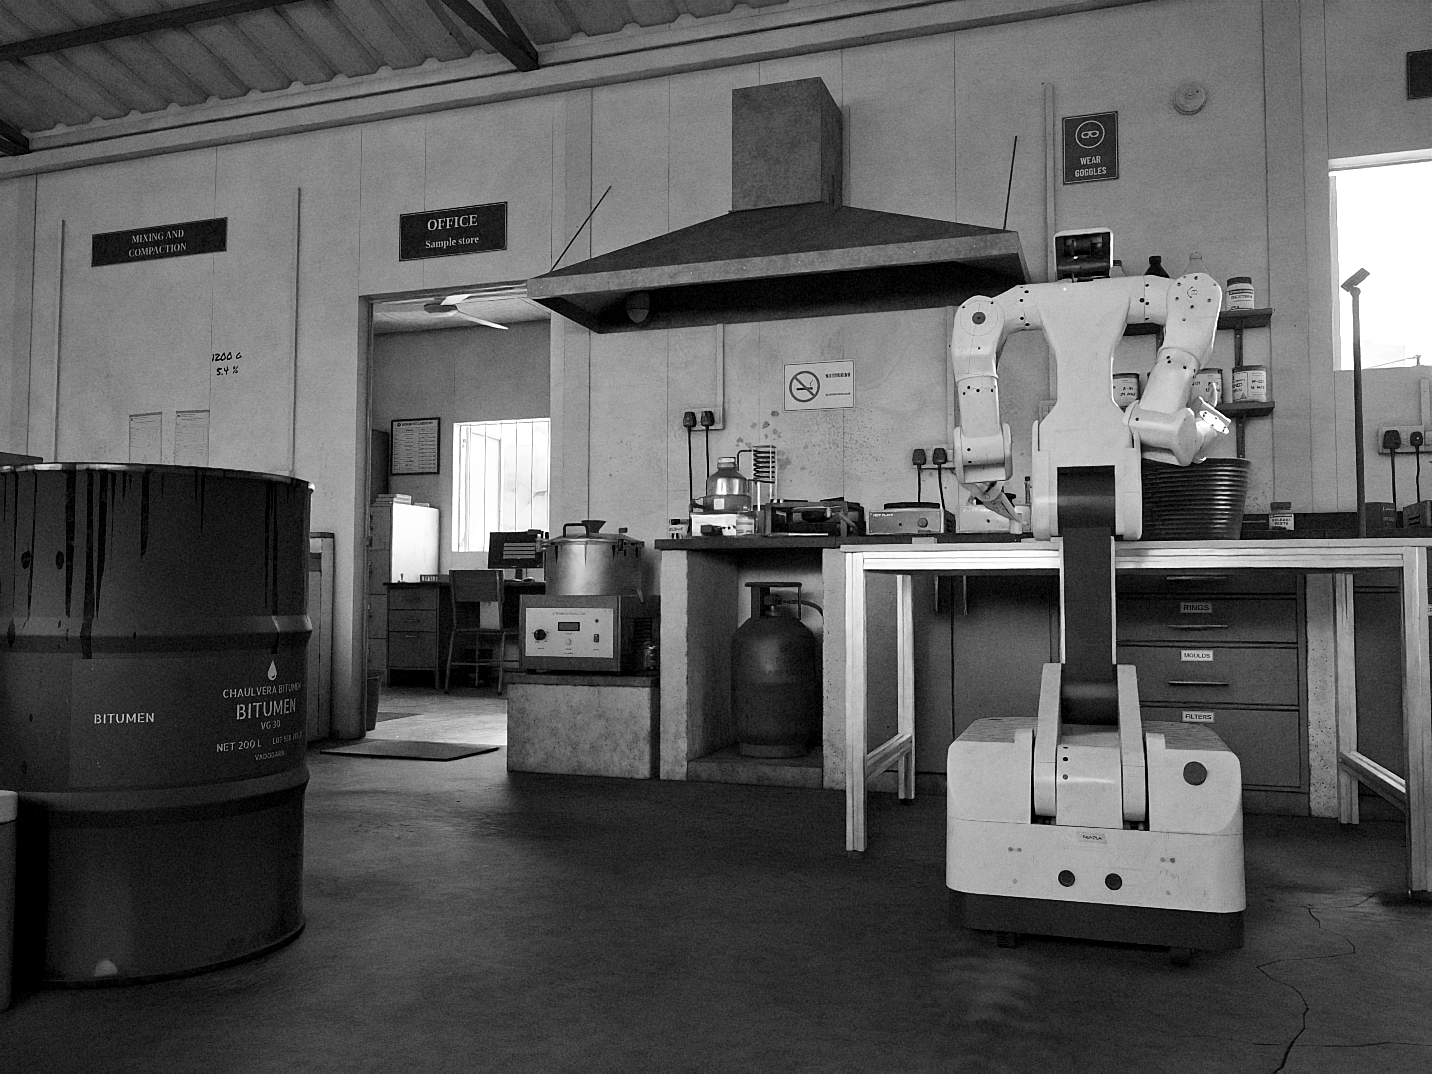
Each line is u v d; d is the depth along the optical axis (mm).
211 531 2040
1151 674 3617
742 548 4090
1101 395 2451
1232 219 4167
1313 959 2092
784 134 4359
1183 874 2017
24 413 6020
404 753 4727
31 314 6043
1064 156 4366
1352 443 4005
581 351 4983
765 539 4023
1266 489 4086
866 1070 1599
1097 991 1922
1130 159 4292
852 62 4661
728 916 2370
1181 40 4254
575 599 4310
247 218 5618
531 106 5133
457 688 8194
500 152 5173
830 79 4687
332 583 5334
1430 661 3371
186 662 2004
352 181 5427
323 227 5468
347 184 5435
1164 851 2029
